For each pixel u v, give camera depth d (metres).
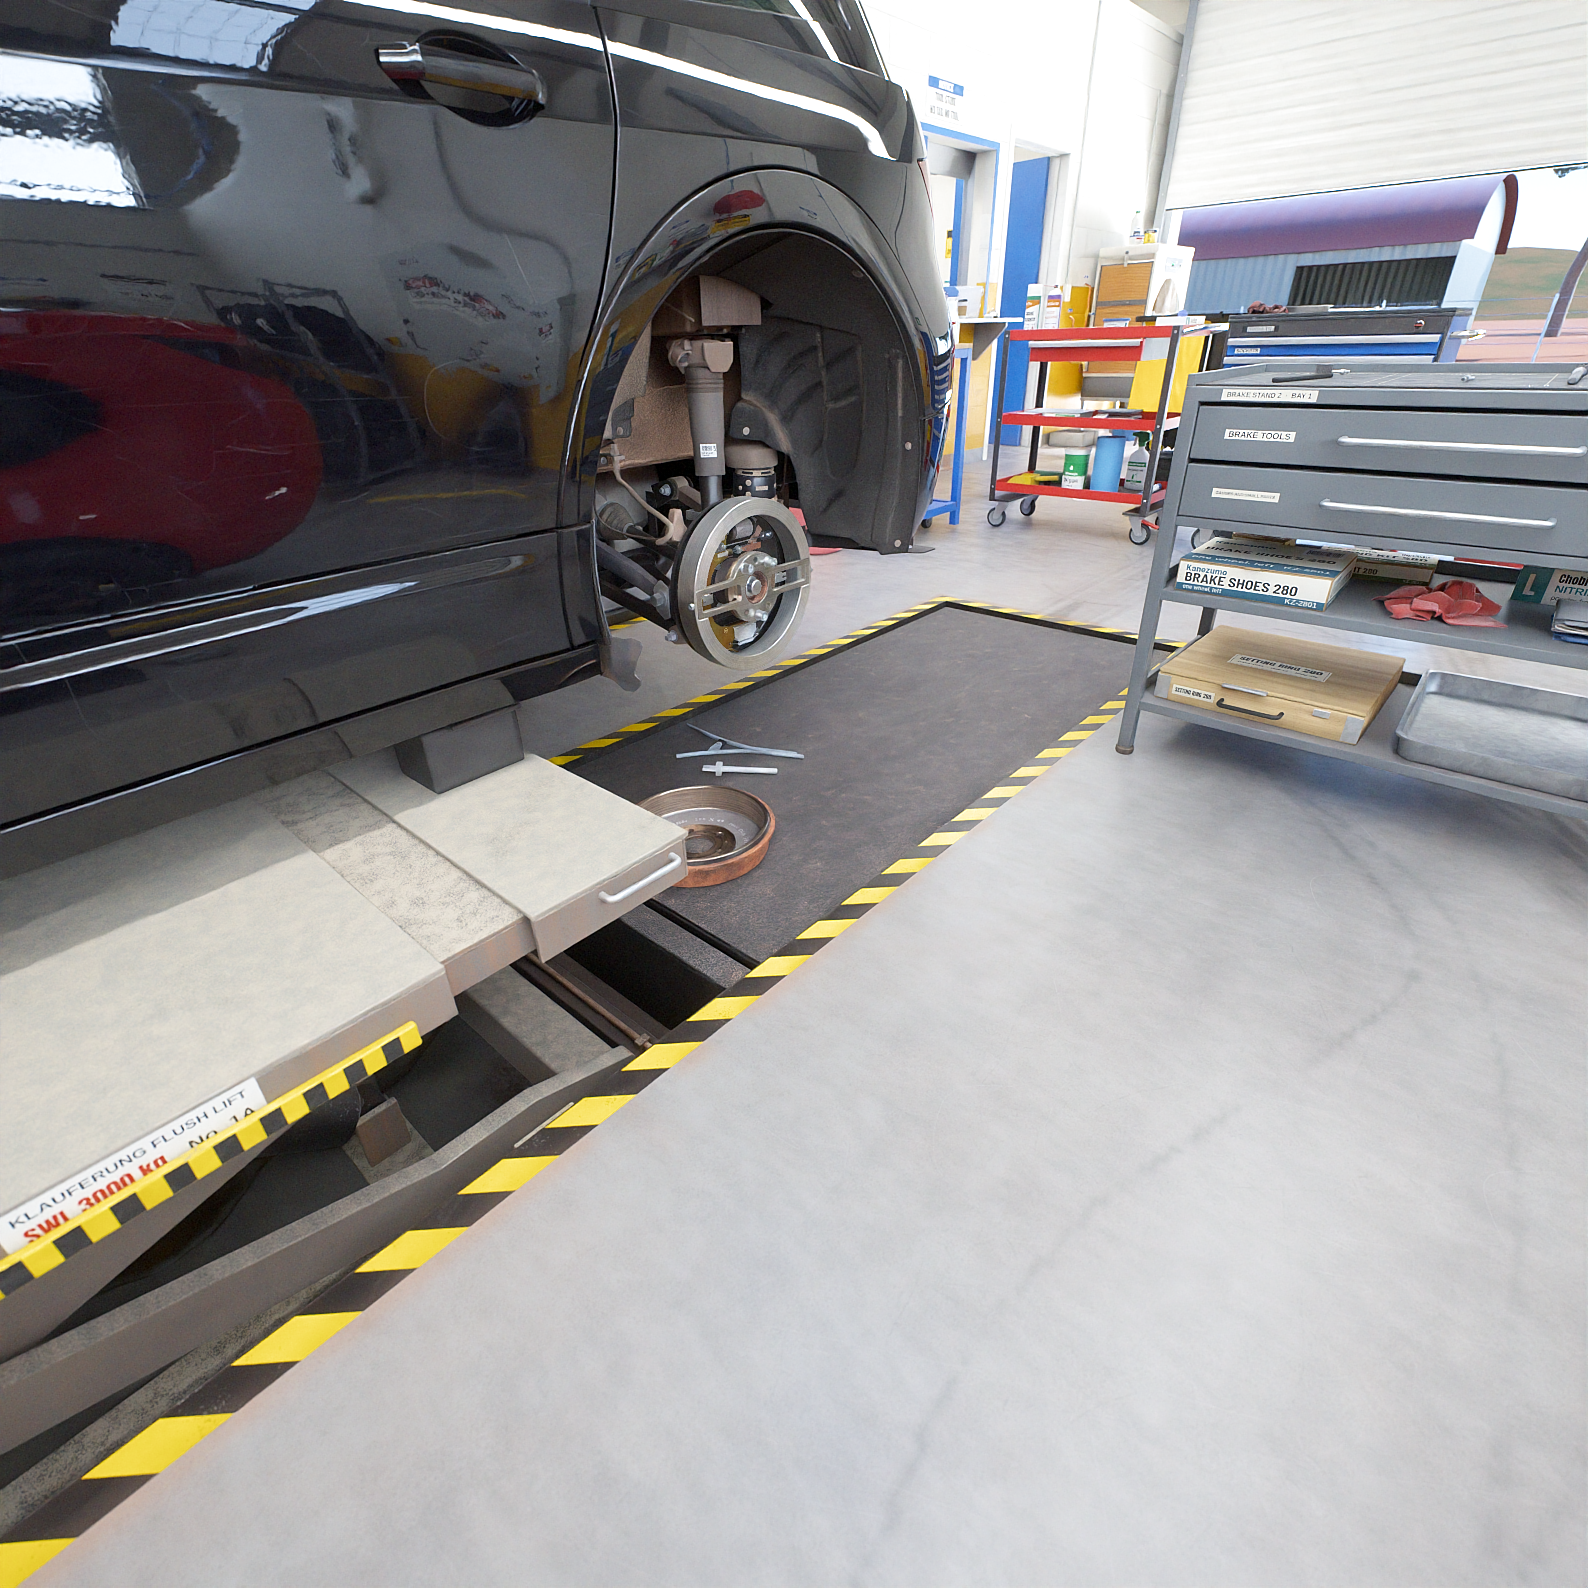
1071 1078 1.117
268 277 0.841
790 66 1.301
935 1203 0.962
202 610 0.886
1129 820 1.695
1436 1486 0.717
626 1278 0.894
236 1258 0.897
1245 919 1.404
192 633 0.882
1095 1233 0.925
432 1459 0.754
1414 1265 0.884
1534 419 1.286
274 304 0.851
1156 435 3.552
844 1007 1.246
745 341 1.718
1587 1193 0.951
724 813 1.792
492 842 1.139
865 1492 0.724
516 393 1.060
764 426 1.836
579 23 1.040
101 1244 0.821
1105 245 6.865
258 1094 0.797
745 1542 0.696
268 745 0.996
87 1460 0.890
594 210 1.073
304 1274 0.949
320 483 0.933
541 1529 0.707
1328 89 6.224
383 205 0.901
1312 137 6.366
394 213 0.911
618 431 1.699
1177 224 7.417
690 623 1.558
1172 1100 1.081
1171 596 1.754
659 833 1.148
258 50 0.797
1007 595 3.153
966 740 2.092
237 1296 0.893
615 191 1.089
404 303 0.940
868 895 1.492
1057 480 4.054
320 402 0.908
